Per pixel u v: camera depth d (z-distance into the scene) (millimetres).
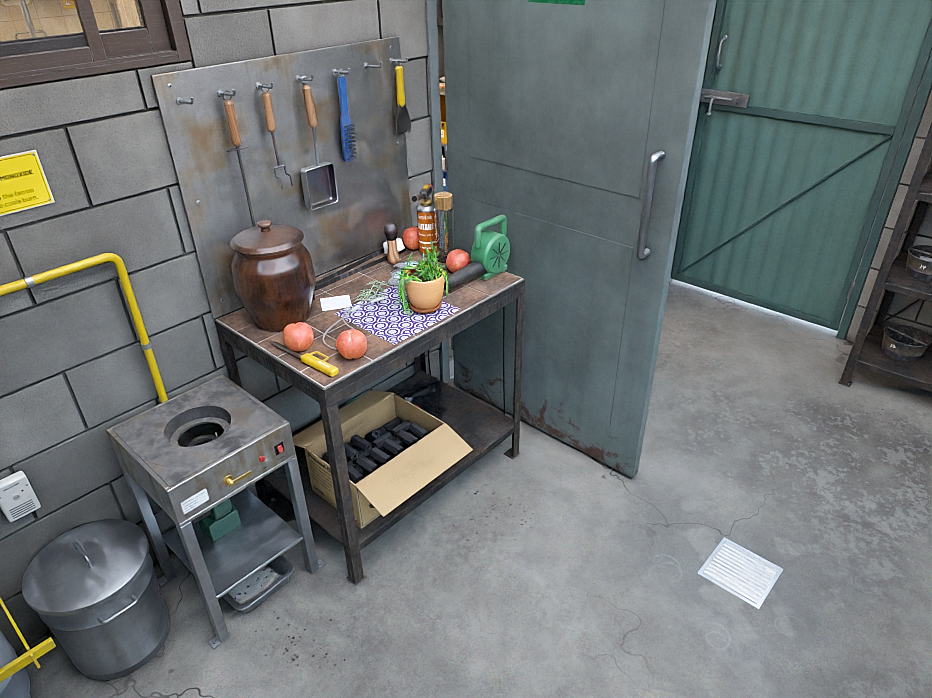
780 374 3057
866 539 2235
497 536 2279
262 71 1855
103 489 1962
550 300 2396
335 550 2242
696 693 1801
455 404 2652
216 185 1875
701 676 1841
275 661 1905
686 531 2280
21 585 1879
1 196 1507
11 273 1582
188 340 1996
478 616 2016
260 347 1883
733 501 2394
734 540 2243
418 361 2833
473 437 2478
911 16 2630
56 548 1819
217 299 2007
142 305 1850
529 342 2562
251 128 1892
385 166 2313
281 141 1977
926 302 2976
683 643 1926
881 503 2371
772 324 3436
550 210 2230
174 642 1963
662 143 1861
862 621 1975
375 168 2282
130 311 1831
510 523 2327
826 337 3319
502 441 2699
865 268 3090
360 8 2028
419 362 2840
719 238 3557
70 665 1907
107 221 1702
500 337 2666
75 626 1709
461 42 2197
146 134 1696
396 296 2116
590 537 2267
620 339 2249
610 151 1981
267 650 1935
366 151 2227
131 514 2066
